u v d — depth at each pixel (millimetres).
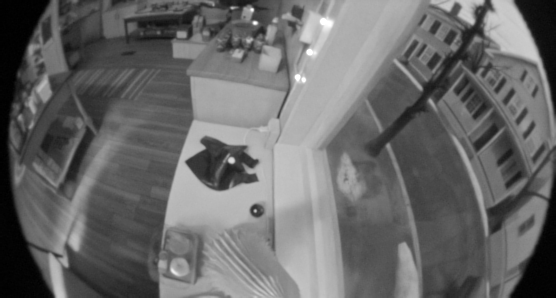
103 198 801
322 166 834
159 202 1009
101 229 664
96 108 1153
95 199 754
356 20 365
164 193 1062
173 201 564
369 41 396
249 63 761
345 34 406
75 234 471
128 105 1349
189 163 663
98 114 1134
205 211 589
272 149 851
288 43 1031
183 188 609
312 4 629
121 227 769
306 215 651
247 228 603
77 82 1156
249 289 114
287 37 1110
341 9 340
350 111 670
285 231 599
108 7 1451
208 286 422
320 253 518
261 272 138
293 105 650
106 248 607
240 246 291
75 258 343
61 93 421
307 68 550
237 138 831
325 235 564
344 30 396
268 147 834
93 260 471
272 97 779
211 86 704
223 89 725
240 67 718
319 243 540
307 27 500
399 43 401
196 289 399
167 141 1307
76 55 1096
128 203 894
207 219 574
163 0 2071
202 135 779
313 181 689
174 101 1579
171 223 511
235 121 902
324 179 792
